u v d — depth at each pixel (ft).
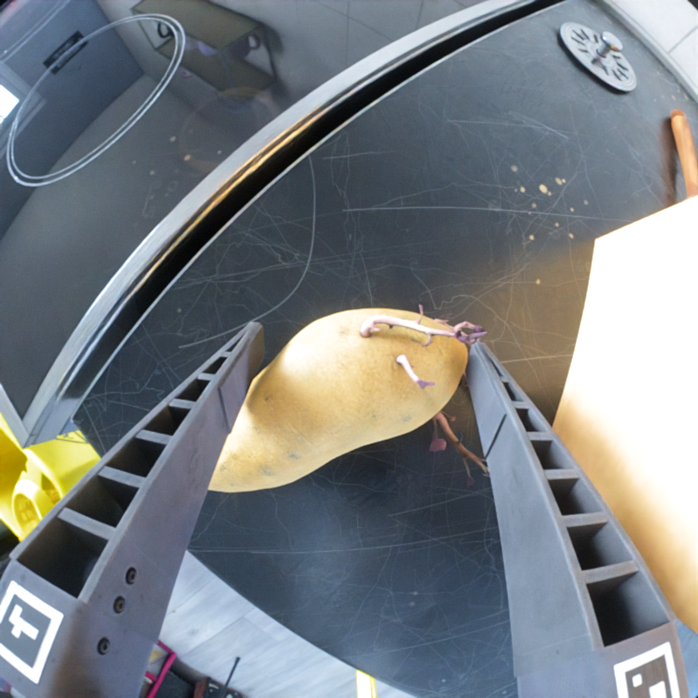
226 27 0.473
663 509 0.248
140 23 0.469
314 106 0.472
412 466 0.524
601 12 0.553
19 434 0.454
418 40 0.478
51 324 0.462
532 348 0.530
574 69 0.542
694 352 0.270
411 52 0.490
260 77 0.474
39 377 0.460
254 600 0.515
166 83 0.469
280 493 0.518
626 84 0.525
